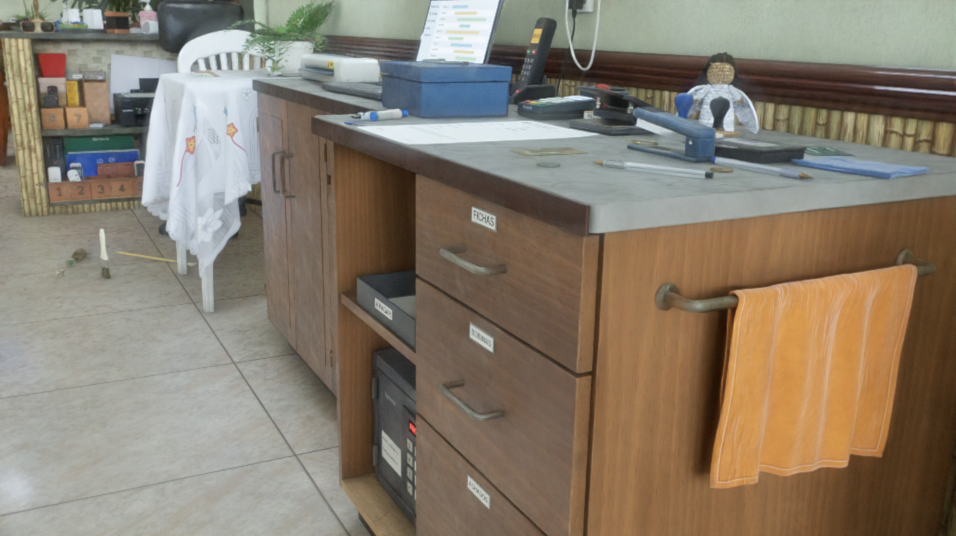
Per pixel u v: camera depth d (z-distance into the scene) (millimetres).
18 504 1711
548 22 1730
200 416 2105
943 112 1130
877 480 1087
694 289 869
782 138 1272
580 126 1323
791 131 1364
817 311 882
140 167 4410
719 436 874
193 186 2759
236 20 4022
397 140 1165
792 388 893
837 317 913
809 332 882
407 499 1495
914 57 1170
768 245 901
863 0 1230
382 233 1545
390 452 1545
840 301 904
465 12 1957
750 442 883
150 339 2606
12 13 7378
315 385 2297
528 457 934
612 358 842
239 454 1924
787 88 1346
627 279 827
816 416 922
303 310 2182
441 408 1128
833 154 1107
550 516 906
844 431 942
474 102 1479
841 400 936
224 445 1964
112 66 4556
